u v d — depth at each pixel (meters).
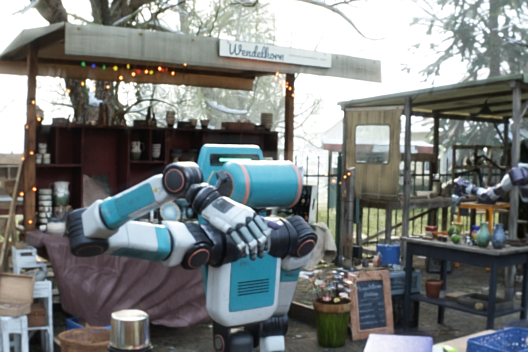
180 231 1.833
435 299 5.451
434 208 9.555
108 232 1.568
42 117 4.991
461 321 5.904
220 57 4.563
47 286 4.428
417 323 5.726
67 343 4.248
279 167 1.957
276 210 6.121
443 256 5.259
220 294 1.936
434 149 9.634
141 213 1.524
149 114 5.594
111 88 9.391
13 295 4.321
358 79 5.282
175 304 5.006
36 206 5.183
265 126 6.214
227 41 4.559
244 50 4.641
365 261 5.716
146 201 1.494
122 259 4.738
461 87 7.103
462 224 5.633
